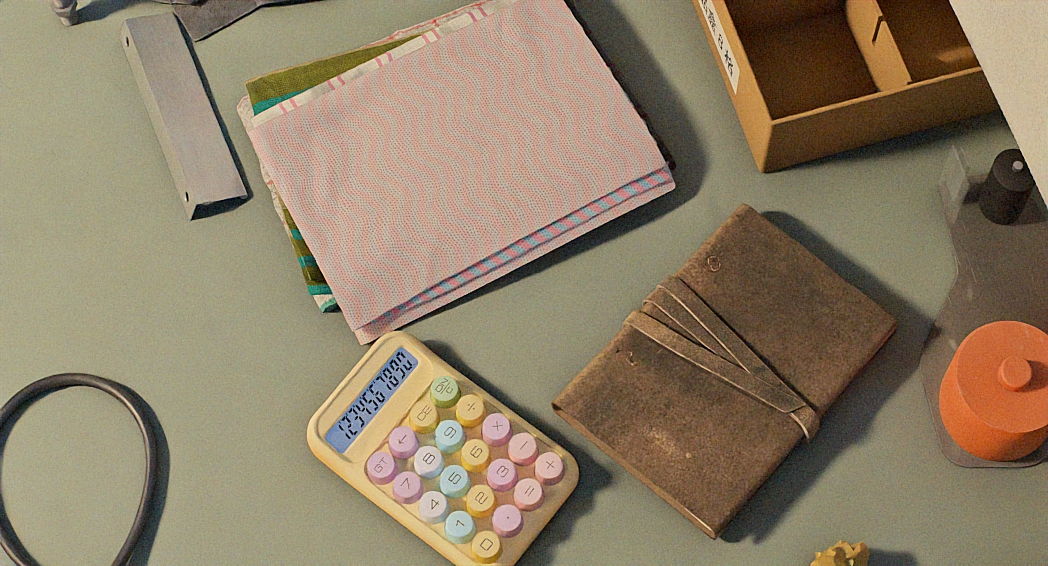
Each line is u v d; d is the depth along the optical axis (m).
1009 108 0.827
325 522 1.088
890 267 1.154
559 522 1.088
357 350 1.133
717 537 1.074
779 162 1.172
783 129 1.131
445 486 1.073
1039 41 0.771
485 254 1.136
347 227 1.134
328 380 1.125
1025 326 1.083
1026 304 1.141
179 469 1.101
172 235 1.165
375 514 1.090
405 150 1.156
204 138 1.182
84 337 1.137
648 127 1.171
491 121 1.164
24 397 1.113
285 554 1.080
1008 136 1.192
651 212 1.170
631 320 1.118
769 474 1.080
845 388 1.111
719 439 1.086
